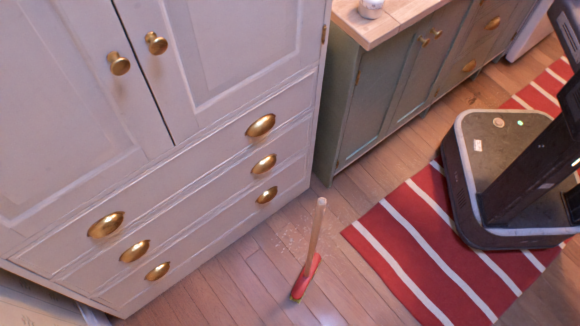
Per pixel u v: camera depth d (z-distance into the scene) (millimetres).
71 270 1032
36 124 645
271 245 1681
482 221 1468
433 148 1915
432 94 1798
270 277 1620
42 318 1044
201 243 1469
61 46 582
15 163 672
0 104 576
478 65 1959
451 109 2024
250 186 1384
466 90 2084
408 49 1281
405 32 1160
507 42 2010
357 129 1518
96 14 576
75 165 773
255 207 1556
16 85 572
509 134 1656
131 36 645
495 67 2166
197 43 753
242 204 1452
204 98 893
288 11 857
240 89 946
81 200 858
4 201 718
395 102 1550
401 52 1265
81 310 1361
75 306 1344
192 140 969
